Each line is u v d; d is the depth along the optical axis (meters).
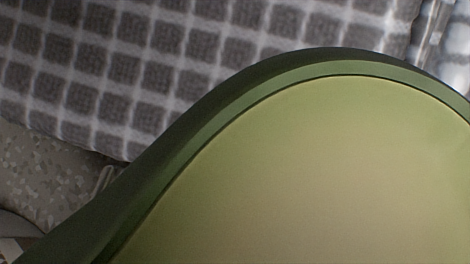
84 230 0.126
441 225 0.122
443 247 0.122
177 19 0.316
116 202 0.124
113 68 0.325
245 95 0.118
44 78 0.333
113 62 0.325
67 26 0.329
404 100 0.118
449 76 0.319
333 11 0.297
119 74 0.324
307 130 0.119
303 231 0.121
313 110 0.118
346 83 0.118
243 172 0.119
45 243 0.132
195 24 0.314
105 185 0.332
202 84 0.313
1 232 0.398
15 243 0.397
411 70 0.118
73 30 0.329
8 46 0.339
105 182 0.333
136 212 0.120
